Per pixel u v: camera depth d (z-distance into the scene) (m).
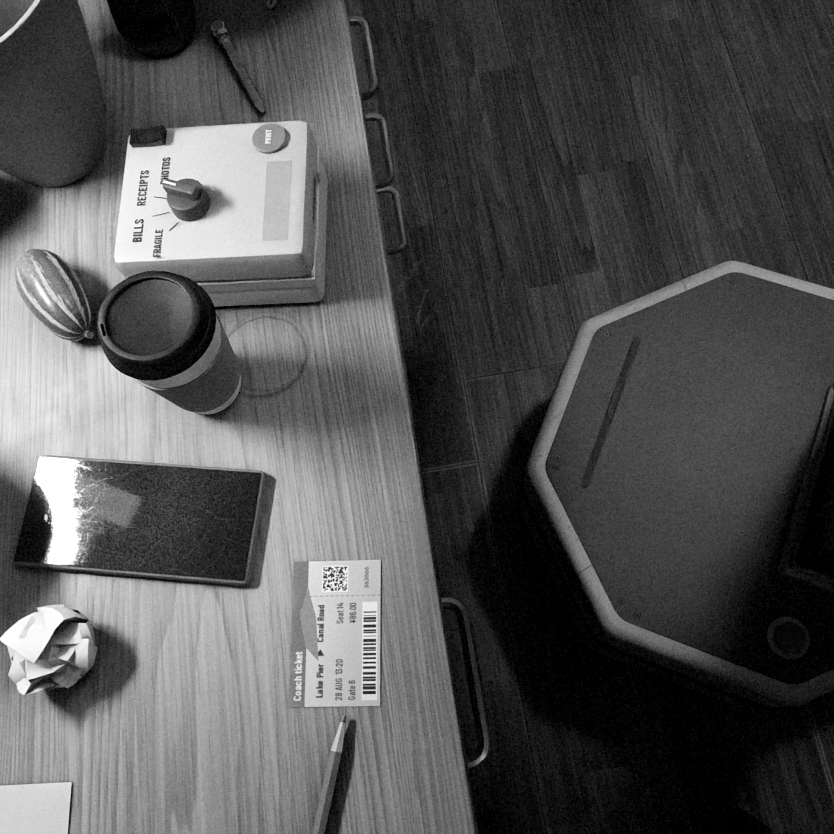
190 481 0.529
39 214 0.615
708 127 1.472
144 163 0.537
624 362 1.065
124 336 0.455
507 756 1.163
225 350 0.495
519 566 1.248
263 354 0.564
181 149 0.538
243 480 0.526
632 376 1.059
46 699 0.500
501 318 1.383
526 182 1.464
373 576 0.509
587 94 1.514
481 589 1.241
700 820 1.119
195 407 0.522
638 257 1.400
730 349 1.061
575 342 1.086
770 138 1.455
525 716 1.179
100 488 0.532
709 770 1.138
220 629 0.506
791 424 1.023
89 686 0.501
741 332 1.067
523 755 1.162
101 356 0.573
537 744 1.166
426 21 1.597
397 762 0.474
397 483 0.527
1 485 0.547
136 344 0.454
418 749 0.475
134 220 0.523
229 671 0.497
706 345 1.065
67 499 0.531
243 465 0.539
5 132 0.524
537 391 1.336
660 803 1.129
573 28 1.565
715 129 1.470
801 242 1.386
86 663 0.482
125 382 0.565
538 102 1.517
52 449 0.553
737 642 0.946
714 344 1.065
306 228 0.518
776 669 0.933
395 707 0.484
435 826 0.461
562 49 1.551
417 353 1.374
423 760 0.473
